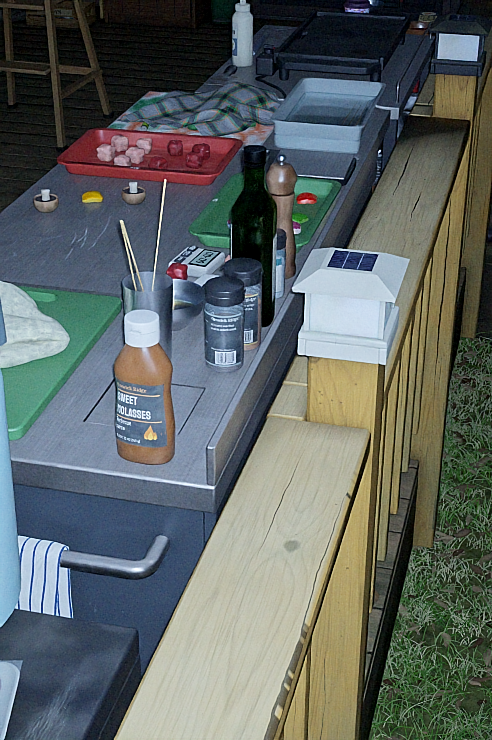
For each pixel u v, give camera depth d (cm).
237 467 162.3
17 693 127.2
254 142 268.1
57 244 217.8
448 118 284.4
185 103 289.5
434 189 243.4
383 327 156.5
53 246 217.0
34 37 725.4
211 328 174.0
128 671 134.1
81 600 166.1
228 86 288.0
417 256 214.3
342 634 180.5
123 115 284.5
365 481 167.9
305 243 211.7
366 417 163.5
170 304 175.0
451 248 299.1
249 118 277.1
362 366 160.3
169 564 159.8
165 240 219.8
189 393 171.9
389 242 219.7
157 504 154.7
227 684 121.3
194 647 125.9
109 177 248.0
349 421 164.4
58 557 153.9
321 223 227.4
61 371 175.7
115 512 158.1
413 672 308.5
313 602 132.6
